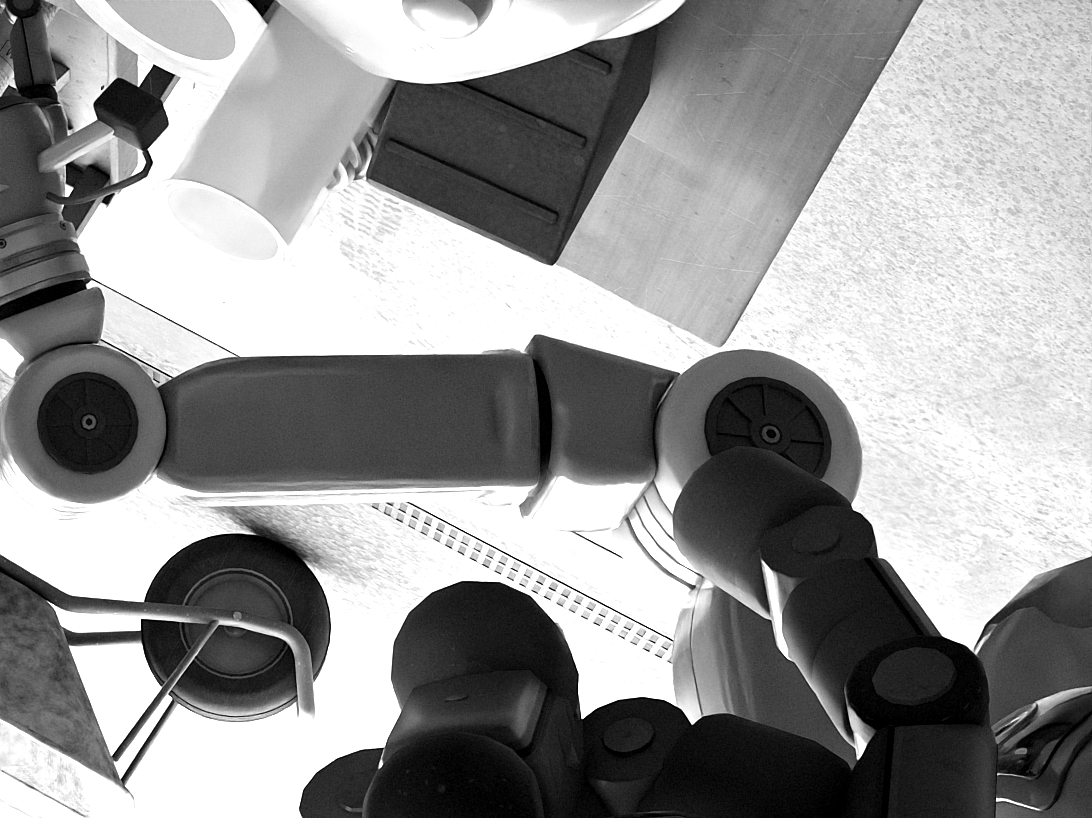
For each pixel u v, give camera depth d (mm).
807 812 254
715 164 1137
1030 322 2794
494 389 1074
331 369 1054
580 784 263
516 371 1079
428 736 219
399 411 1060
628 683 4598
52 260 1025
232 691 4717
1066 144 2459
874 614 275
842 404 1108
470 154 1061
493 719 225
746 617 1052
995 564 3397
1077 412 2922
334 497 1070
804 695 1042
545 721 235
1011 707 888
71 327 1021
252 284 3767
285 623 4746
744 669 1042
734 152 1120
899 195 2694
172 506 4977
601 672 4615
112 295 4080
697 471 303
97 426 1012
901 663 266
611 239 1249
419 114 1062
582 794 264
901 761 254
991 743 262
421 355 1072
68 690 4481
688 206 1183
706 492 300
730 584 297
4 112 1014
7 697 4428
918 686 263
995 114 2473
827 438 1092
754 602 295
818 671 276
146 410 1022
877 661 268
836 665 273
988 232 2672
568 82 1034
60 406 1010
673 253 1231
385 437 1057
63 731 4427
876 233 2786
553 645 246
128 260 3920
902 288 2866
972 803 251
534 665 244
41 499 1025
